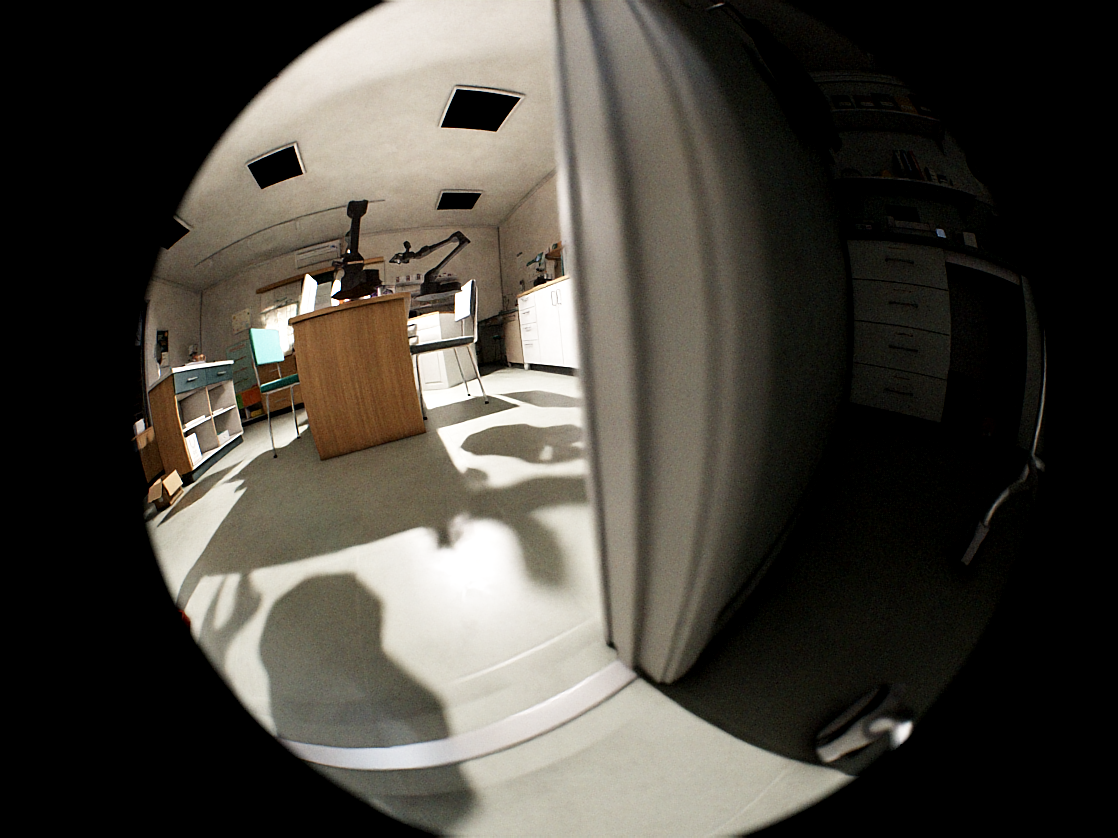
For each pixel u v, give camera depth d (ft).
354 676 0.592
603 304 0.542
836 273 1.652
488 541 1.854
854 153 2.284
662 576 0.645
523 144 6.760
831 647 0.657
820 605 0.930
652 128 0.347
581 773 0.378
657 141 0.354
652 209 0.425
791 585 1.143
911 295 1.915
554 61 0.402
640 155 0.395
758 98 0.566
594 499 0.793
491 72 2.955
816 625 0.826
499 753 0.443
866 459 2.140
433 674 0.789
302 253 7.578
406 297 3.757
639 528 0.639
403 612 1.134
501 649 1.010
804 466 1.286
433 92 3.044
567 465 2.995
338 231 8.327
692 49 0.231
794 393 0.823
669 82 0.273
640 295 0.510
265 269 6.527
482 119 4.821
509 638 1.082
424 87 2.716
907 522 1.123
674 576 0.607
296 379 3.452
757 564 1.086
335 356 3.230
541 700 0.745
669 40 0.203
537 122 5.599
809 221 0.912
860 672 0.420
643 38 0.214
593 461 0.758
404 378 4.031
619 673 0.875
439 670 0.821
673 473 0.549
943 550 0.659
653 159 0.378
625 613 0.777
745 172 0.366
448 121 4.447
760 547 1.001
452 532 1.937
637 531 0.637
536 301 8.921
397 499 2.366
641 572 0.694
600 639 1.080
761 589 1.191
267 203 3.139
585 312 0.658
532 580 1.498
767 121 0.599
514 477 2.800
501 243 14.542
